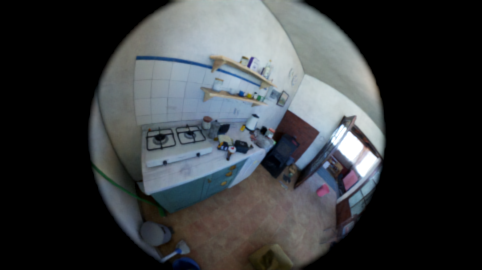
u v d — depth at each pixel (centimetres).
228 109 120.2
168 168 50.6
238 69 90.6
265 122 216.7
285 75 149.9
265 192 159.4
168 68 50.6
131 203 44.8
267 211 126.5
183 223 76.2
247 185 162.0
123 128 46.7
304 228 100.1
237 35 61.4
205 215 96.8
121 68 23.9
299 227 102.7
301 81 212.3
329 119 176.6
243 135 119.8
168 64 48.6
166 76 53.6
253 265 46.7
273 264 46.0
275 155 240.7
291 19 47.8
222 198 127.0
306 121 225.2
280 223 109.5
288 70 145.3
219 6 31.6
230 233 85.0
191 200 84.5
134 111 49.2
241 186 156.4
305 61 135.2
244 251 65.2
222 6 32.4
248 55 84.3
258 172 198.0
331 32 29.5
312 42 68.4
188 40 44.8
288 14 41.6
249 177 179.1
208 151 72.3
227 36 58.2
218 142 91.7
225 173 89.3
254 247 71.7
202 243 63.3
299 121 240.0
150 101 55.7
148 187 34.7
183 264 29.8
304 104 221.4
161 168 48.1
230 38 60.9
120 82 28.9
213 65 71.3
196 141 68.6
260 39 75.3
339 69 76.6
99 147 21.5
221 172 80.8
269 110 193.4
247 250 66.9
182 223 75.6
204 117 96.9
